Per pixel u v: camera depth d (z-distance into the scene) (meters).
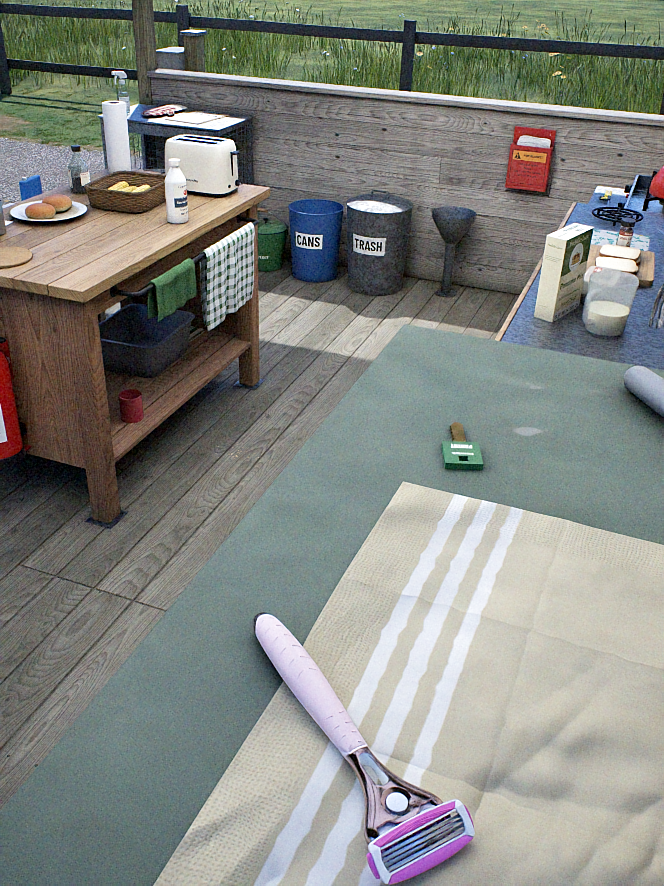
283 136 4.966
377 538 0.484
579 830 0.329
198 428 3.506
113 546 2.835
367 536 0.486
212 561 0.464
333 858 0.317
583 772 0.352
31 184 3.524
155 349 3.316
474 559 0.469
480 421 0.603
